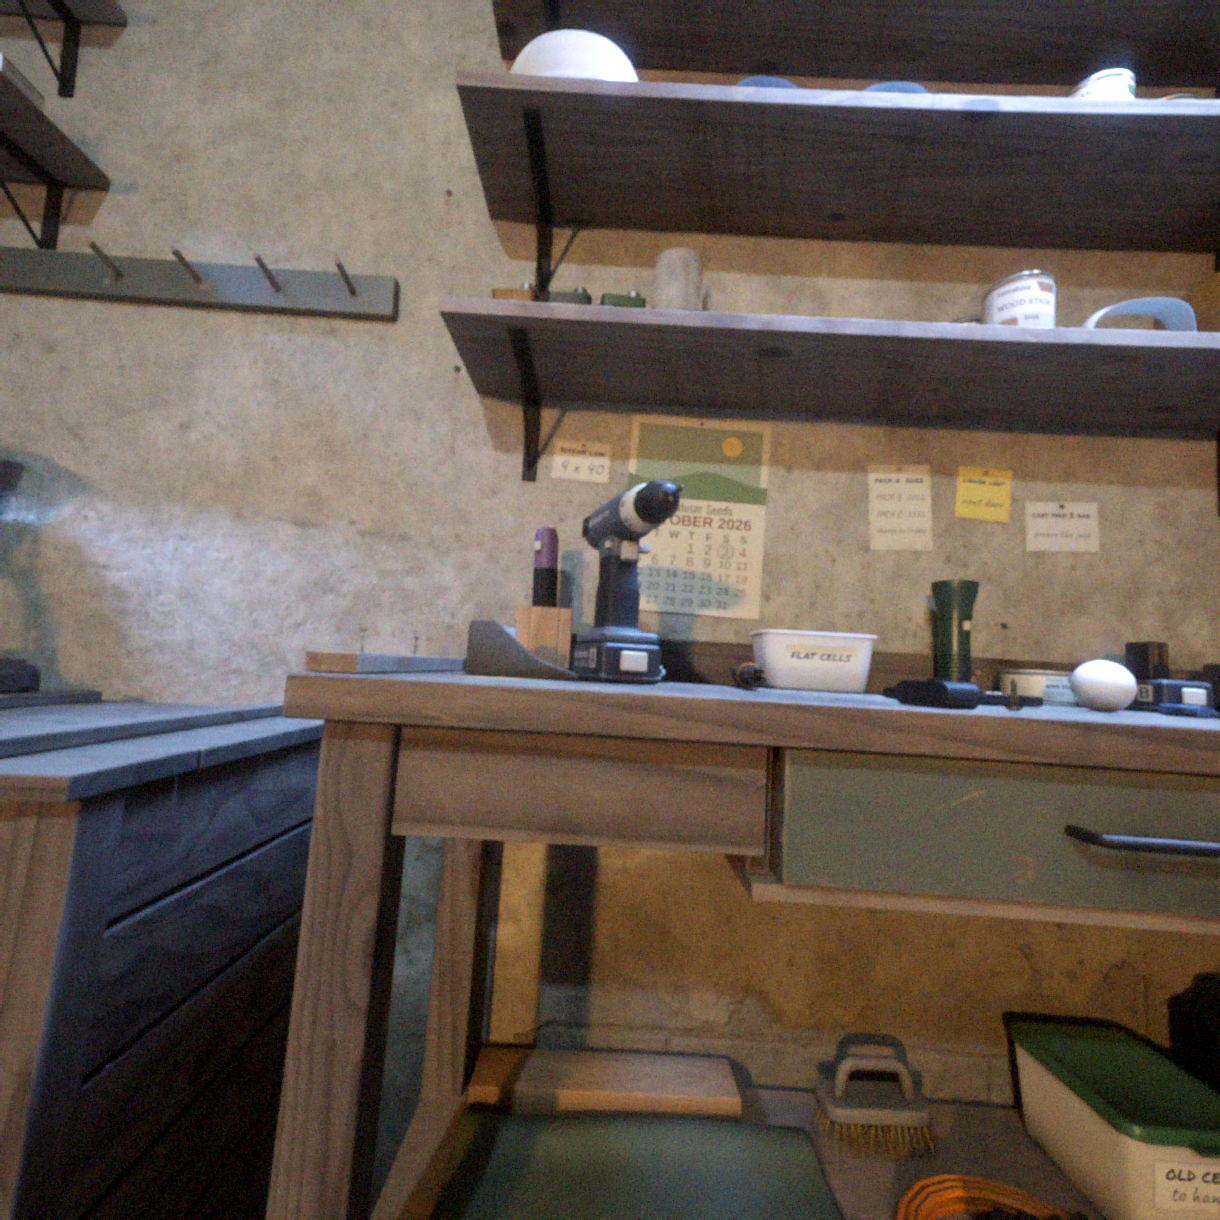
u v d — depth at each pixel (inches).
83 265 41.94
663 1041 38.31
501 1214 27.89
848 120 34.31
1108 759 18.77
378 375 42.22
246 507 41.31
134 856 20.71
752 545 41.09
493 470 41.64
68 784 17.21
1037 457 41.89
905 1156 32.84
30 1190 17.62
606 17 41.16
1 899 17.81
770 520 41.41
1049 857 19.57
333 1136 18.72
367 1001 19.10
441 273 42.92
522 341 34.43
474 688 18.87
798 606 40.87
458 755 20.15
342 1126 18.75
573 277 42.94
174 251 39.43
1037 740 18.81
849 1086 34.92
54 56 44.18
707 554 41.02
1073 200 39.18
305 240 43.08
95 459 41.56
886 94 33.55
